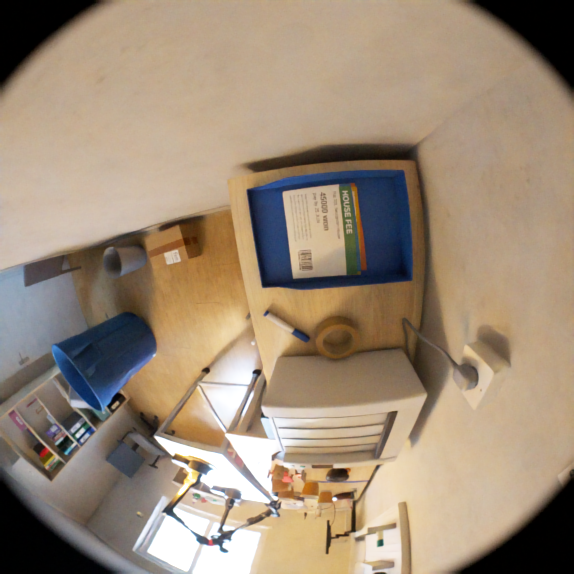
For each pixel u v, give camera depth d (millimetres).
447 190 292
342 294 494
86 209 416
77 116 95
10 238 249
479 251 238
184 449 799
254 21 60
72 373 1014
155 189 488
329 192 423
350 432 433
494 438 137
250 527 1064
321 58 117
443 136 240
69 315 1521
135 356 1292
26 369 846
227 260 1256
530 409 94
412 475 355
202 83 138
